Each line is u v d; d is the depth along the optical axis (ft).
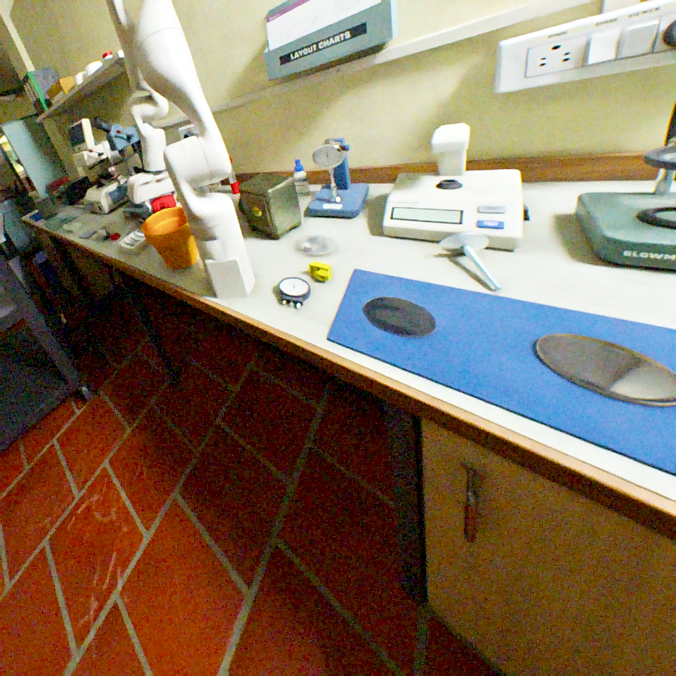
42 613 2.361
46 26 4.625
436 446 1.045
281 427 2.916
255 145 2.831
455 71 1.613
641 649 0.857
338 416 2.822
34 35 5.079
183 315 4.924
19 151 6.418
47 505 3.065
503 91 1.443
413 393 0.929
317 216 2.063
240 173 3.125
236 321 1.520
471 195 1.410
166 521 2.592
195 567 2.278
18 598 2.495
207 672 1.852
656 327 0.847
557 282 1.069
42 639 2.235
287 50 1.995
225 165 1.335
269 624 1.925
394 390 0.964
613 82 1.281
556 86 1.395
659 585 0.737
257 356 3.728
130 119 4.190
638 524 0.704
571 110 1.397
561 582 0.944
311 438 2.749
